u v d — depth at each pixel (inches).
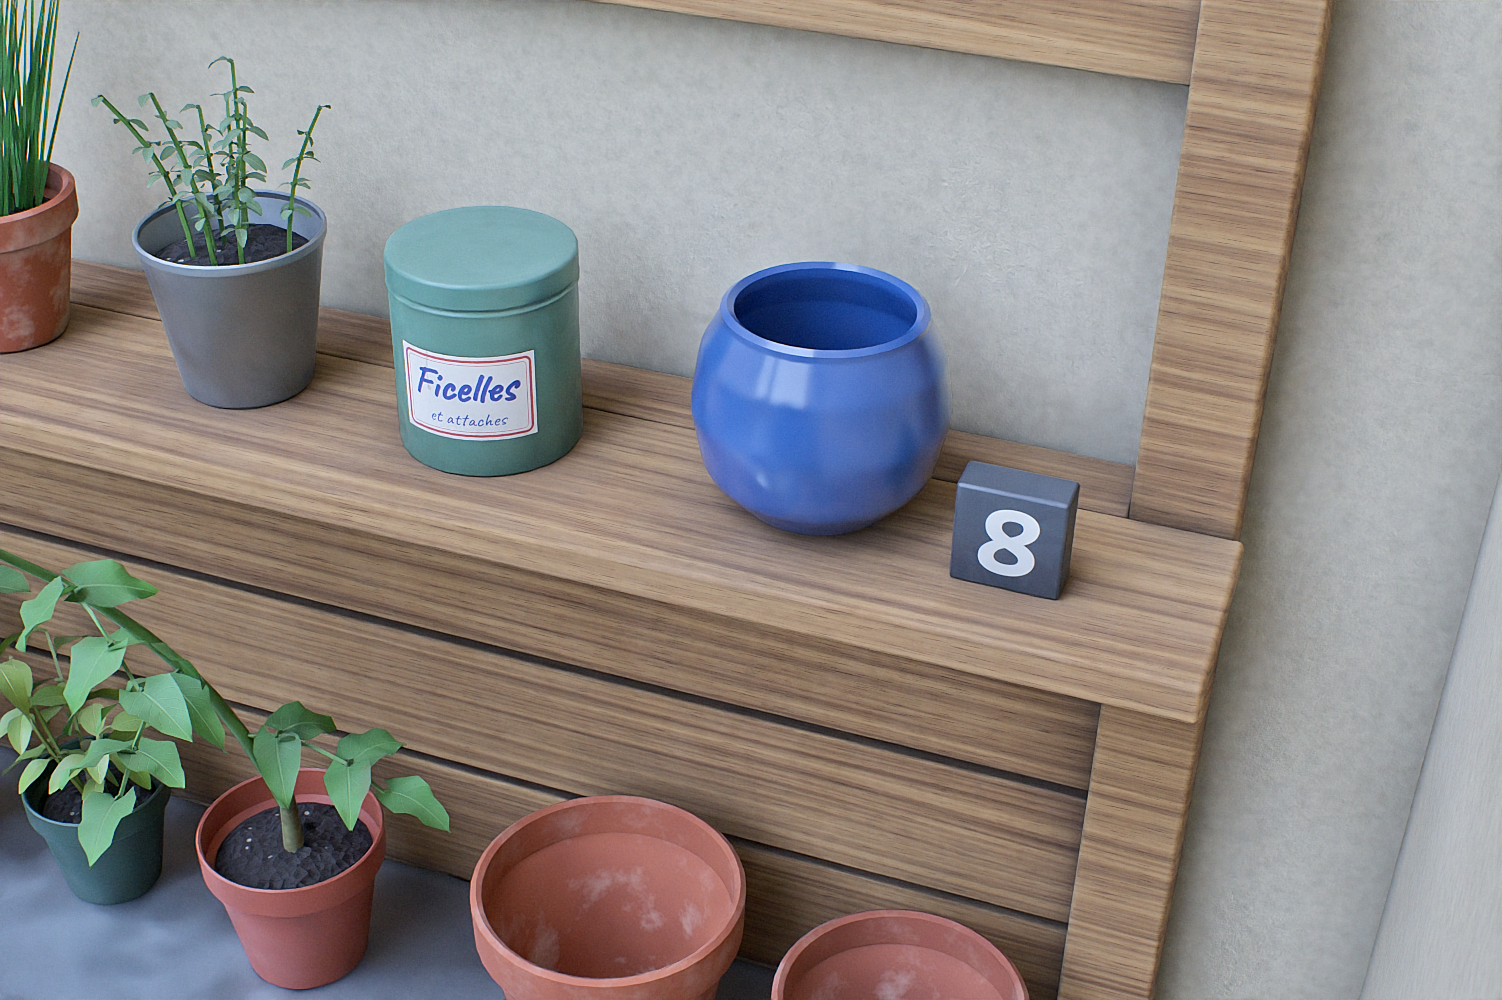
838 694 42.16
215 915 48.30
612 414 38.84
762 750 43.76
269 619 47.25
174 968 46.76
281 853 45.39
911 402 33.31
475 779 47.54
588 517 35.66
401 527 36.05
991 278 36.93
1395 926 36.63
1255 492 37.25
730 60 36.53
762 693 42.90
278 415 38.57
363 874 44.64
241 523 45.92
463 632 45.16
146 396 39.12
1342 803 40.16
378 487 36.39
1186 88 33.75
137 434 37.86
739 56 36.42
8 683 43.84
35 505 48.17
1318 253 34.42
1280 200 31.98
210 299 36.90
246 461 37.09
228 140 37.43
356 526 36.44
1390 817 39.91
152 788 48.62
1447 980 25.36
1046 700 40.29
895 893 44.56
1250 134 31.59
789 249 38.14
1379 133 32.96
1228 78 31.26
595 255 39.78
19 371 39.91
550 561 35.19
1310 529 37.23
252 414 38.59
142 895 48.82
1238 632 38.96
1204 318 33.51
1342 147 33.31
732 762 44.26
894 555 34.80
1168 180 34.72
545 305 35.34
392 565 44.88
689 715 44.00
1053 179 35.48
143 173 42.84
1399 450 35.76
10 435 38.53
